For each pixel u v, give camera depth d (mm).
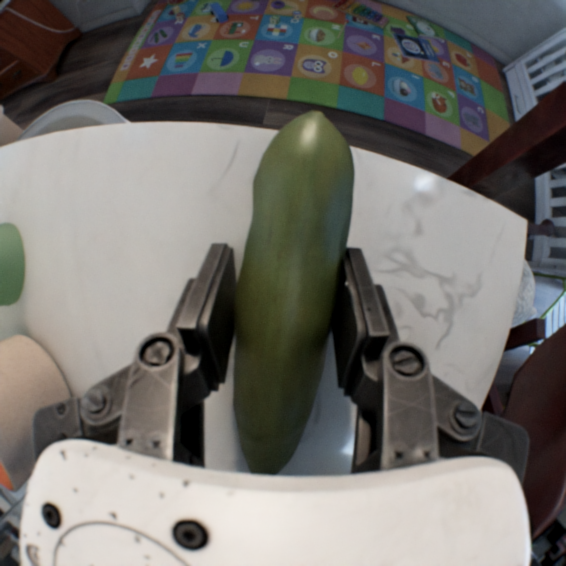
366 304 67
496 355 127
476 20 658
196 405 69
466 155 990
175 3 796
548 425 79
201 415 68
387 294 120
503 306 123
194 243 114
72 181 108
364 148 984
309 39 894
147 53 869
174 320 72
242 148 110
